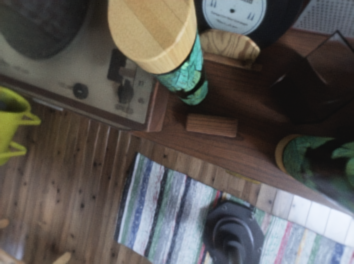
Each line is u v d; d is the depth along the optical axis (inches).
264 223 39.31
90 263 50.91
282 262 38.58
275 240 38.83
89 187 50.65
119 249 48.56
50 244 54.24
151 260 46.08
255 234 38.08
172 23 4.46
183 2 4.38
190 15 4.45
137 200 46.79
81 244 51.58
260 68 12.24
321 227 36.92
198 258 43.05
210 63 13.31
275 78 12.25
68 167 52.32
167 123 14.20
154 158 45.65
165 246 45.08
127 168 47.57
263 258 39.49
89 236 50.89
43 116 54.25
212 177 42.15
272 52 12.27
